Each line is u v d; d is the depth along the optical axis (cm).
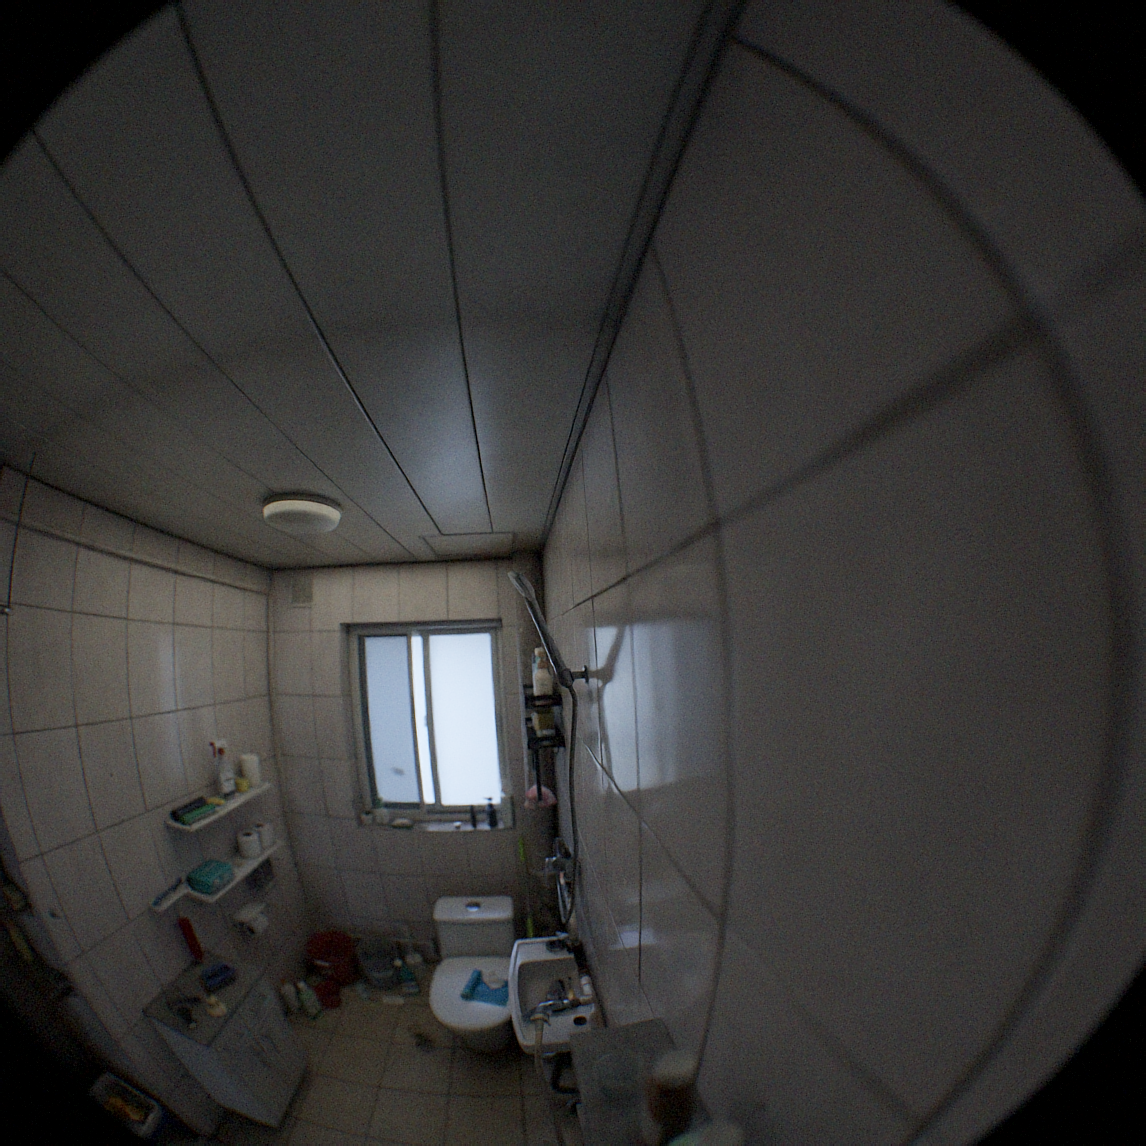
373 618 192.3
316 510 101.7
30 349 17.2
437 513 129.0
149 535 97.6
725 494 27.8
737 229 19.8
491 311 46.2
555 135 22.0
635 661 51.8
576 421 77.6
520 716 193.9
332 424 68.0
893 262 9.8
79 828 44.8
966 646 9.8
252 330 39.1
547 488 114.0
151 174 11.0
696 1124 14.3
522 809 186.6
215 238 23.0
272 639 180.9
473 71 14.5
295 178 20.6
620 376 51.5
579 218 32.2
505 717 204.4
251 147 15.0
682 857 34.7
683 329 31.1
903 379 11.4
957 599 10.2
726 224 20.8
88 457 49.4
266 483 87.9
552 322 49.3
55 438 37.6
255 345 42.1
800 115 9.8
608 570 65.0
